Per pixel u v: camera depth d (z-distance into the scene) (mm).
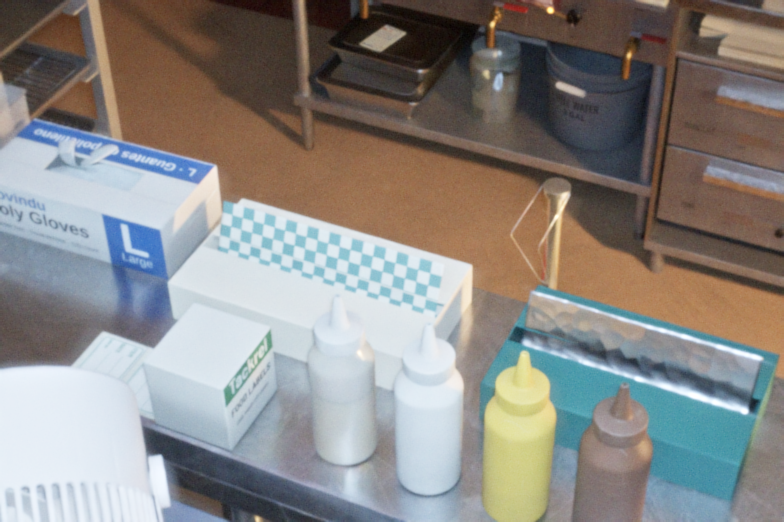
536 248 3815
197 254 1429
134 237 1454
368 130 4254
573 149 3818
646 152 3632
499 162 4119
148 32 4716
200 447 1241
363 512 1192
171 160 1520
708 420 1241
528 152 3811
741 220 3467
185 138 4238
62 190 1482
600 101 3690
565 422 1264
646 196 3705
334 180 4064
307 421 1316
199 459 1254
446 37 3988
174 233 1461
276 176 4083
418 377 1156
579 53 3906
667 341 1279
